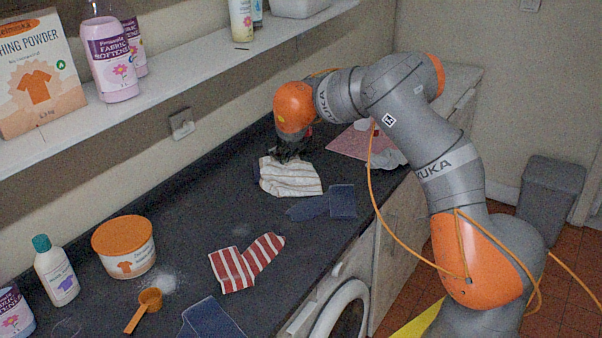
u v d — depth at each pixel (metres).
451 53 2.581
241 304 1.130
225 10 1.493
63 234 1.233
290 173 1.525
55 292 1.111
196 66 1.223
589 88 2.278
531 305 2.194
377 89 0.922
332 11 1.629
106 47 0.973
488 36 2.426
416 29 2.628
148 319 1.102
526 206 2.449
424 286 2.311
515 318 0.988
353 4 1.725
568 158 2.501
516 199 2.782
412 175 1.747
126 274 1.199
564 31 2.219
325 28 2.045
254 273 1.209
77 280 1.171
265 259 1.250
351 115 1.110
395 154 1.602
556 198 2.329
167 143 1.450
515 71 2.435
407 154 0.963
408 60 0.941
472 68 2.466
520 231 0.900
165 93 1.088
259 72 1.738
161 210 1.450
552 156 2.544
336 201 1.446
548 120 2.463
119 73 1.015
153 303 1.099
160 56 1.297
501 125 2.621
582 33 2.182
